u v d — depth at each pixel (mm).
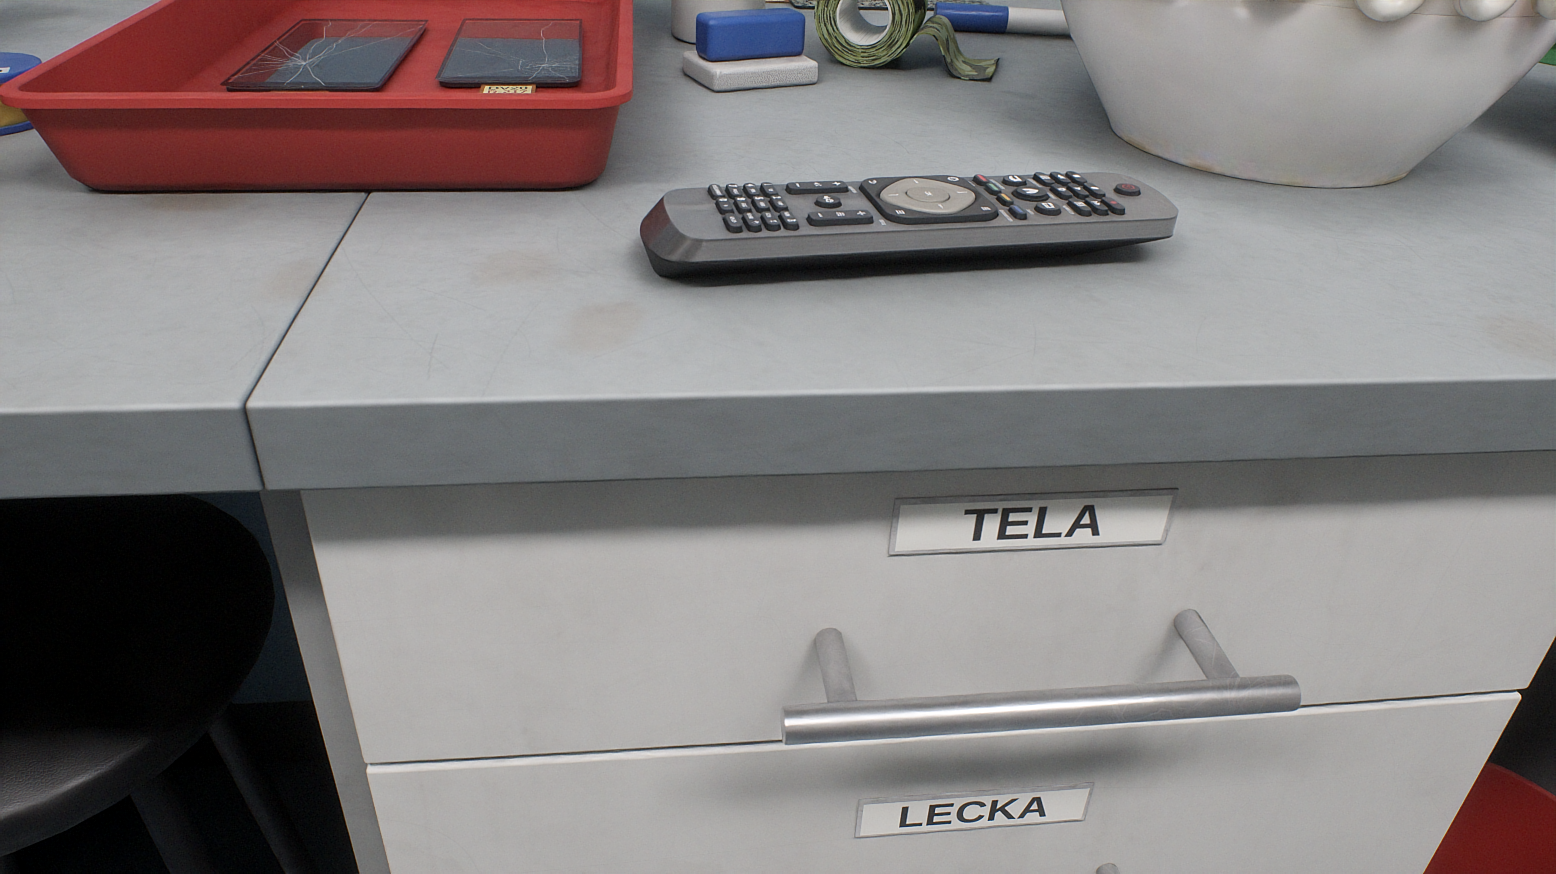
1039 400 303
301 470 287
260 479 288
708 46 547
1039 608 373
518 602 345
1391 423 323
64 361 290
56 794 495
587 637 355
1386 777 447
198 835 609
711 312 332
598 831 406
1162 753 421
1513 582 395
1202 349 325
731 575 349
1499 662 418
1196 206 434
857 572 354
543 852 409
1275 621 390
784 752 395
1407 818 465
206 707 552
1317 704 423
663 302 337
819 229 343
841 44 601
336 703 384
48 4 673
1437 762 446
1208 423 315
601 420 290
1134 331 334
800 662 373
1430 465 360
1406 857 481
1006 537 352
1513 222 437
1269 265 385
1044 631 379
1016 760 413
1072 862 452
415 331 313
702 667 368
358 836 422
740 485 331
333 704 384
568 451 294
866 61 602
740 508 335
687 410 292
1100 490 348
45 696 529
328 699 383
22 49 574
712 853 421
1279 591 382
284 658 1213
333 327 313
